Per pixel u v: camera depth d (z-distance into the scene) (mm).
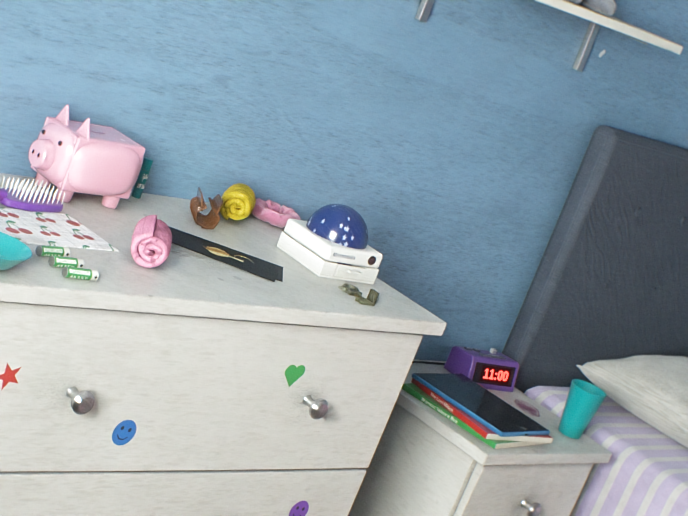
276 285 2239
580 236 3169
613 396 3263
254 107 2560
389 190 2857
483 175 3002
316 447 2353
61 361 1960
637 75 3160
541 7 2876
